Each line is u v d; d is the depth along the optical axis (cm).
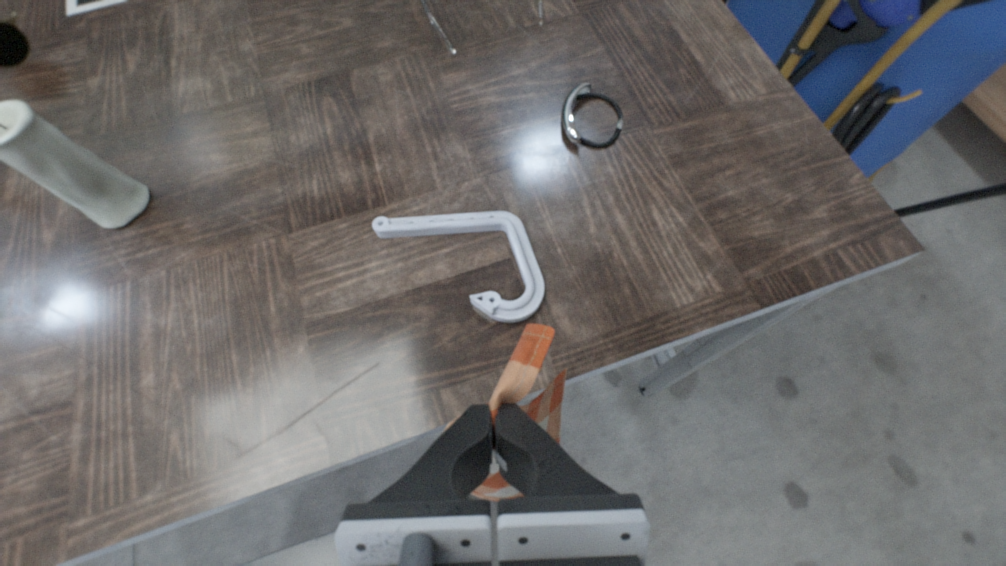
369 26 54.6
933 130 149.5
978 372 117.5
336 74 51.4
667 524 104.2
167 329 39.4
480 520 12.7
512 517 12.7
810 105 90.1
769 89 49.9
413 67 51.8
